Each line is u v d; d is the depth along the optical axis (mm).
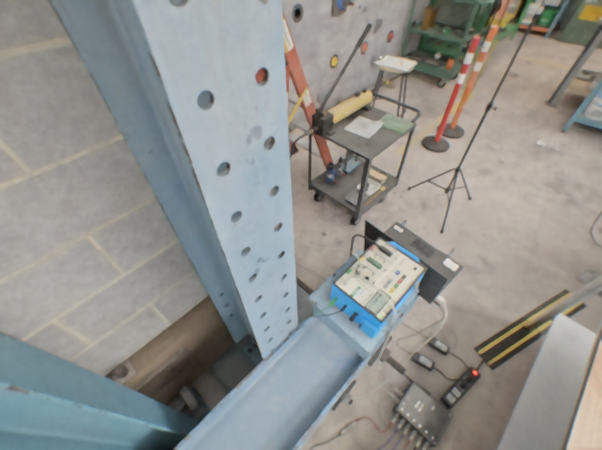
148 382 1131
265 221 550
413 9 3261
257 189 482
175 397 1398
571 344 1353
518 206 2242
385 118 1859
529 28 1349
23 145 554
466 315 1685
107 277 849
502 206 2246
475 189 2376
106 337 973
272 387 993
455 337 1604
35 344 798
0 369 425
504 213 2198
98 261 800
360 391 1442
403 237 1305
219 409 910
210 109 341
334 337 1101
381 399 1416
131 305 977
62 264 731
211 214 436
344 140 1731
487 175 2487
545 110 3168
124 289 919
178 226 802
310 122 1933
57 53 521
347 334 886
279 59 373
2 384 411
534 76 3721
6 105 510
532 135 2864
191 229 844
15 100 515
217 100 341
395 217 2193
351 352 1064
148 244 893
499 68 3906
